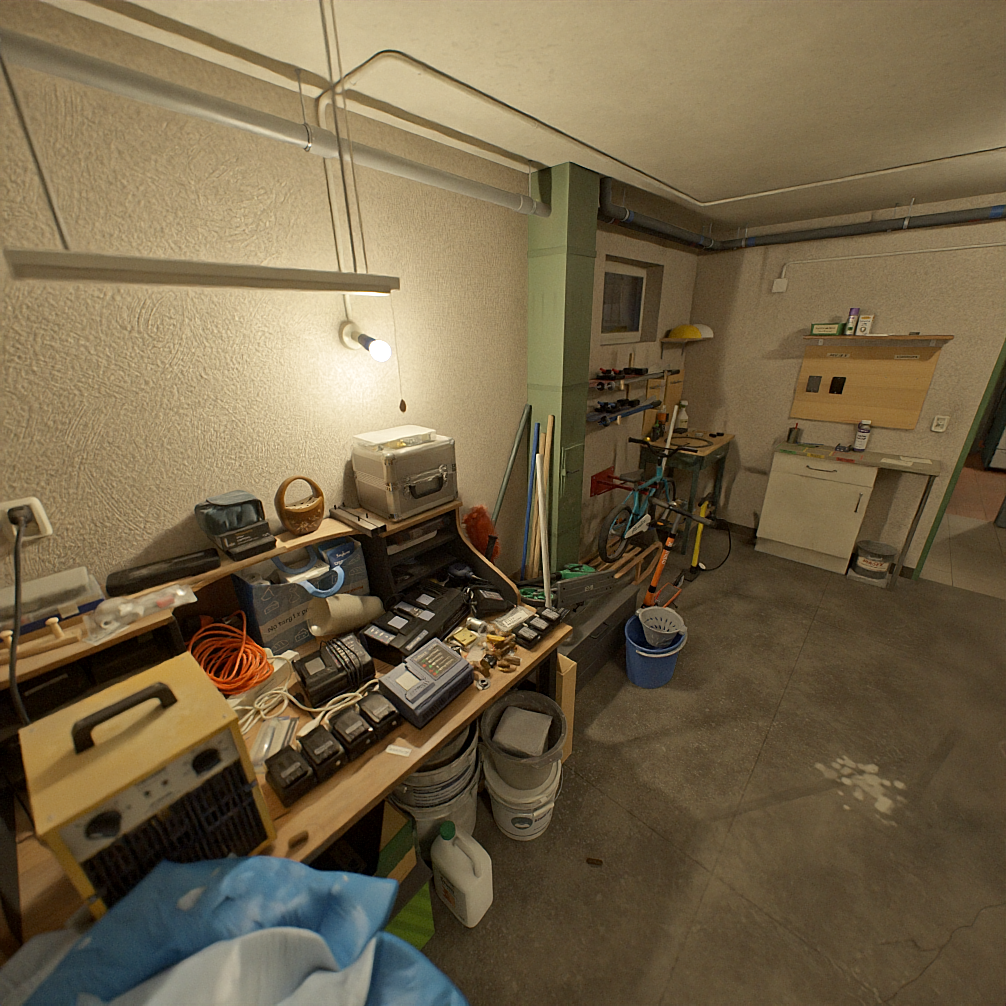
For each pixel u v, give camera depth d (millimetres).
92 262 657
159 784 711
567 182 1828
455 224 1724
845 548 3095
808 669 2340
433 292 1725
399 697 1153
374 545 1544
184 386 1208
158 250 1101
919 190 2306
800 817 1645
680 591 2975
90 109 963
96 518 1138
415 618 1434
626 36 1023
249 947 676
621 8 932
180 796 744
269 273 832
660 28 998
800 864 1503
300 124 1154
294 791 965
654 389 3391
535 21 967
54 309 995
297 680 1293
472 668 1273
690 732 1994
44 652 955
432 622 1438
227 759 790
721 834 1595
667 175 1996
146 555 1237
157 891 695
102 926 655
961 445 2760
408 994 732
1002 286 2467
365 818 1376
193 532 1310
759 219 2898
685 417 3781
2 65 573
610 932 1344
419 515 1615
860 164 1901
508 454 2306
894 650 2463
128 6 900
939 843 1555
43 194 943
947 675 2284
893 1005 1191
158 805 717
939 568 3258
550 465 2334
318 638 1447
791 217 2858
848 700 2145
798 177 2059
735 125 1499
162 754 705
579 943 1321
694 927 1351
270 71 1135
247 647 1289
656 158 1787
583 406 2327
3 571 1036
